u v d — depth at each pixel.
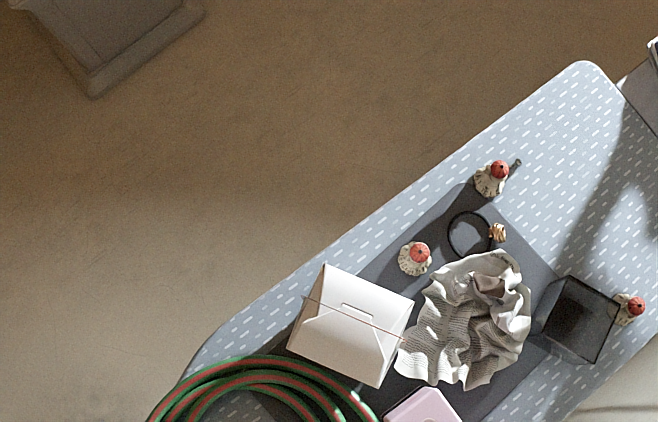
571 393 0.811
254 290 1.695
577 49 1.861
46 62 1.834
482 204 0.861
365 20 1.870
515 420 0.804
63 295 1.685
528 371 0.814
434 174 0.874
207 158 1.772
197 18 1.846
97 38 1.637
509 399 0.809
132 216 1.735
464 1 1.889
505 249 0.848
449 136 1.794
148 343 1.661
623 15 1.891
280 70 1.832
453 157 0.881
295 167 1.769
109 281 1.695
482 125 1.802
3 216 1.730
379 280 0.838
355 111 1.807
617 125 0.894
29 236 1.719
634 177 0.877
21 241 1.715
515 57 1.851
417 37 1.860
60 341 1.657
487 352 0.805
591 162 0.881
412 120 1.803
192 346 1.661
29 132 1.785
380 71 1.834
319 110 1.806
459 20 1.874
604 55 1.859
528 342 0.822
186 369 0.816
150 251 1.714
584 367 0.819
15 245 1.712
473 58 1.848
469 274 0.813
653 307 0.837
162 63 1.834
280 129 1.793
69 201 1.742
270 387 0.790
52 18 1.441
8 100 1.807
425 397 0.698
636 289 0.842
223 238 1.724
